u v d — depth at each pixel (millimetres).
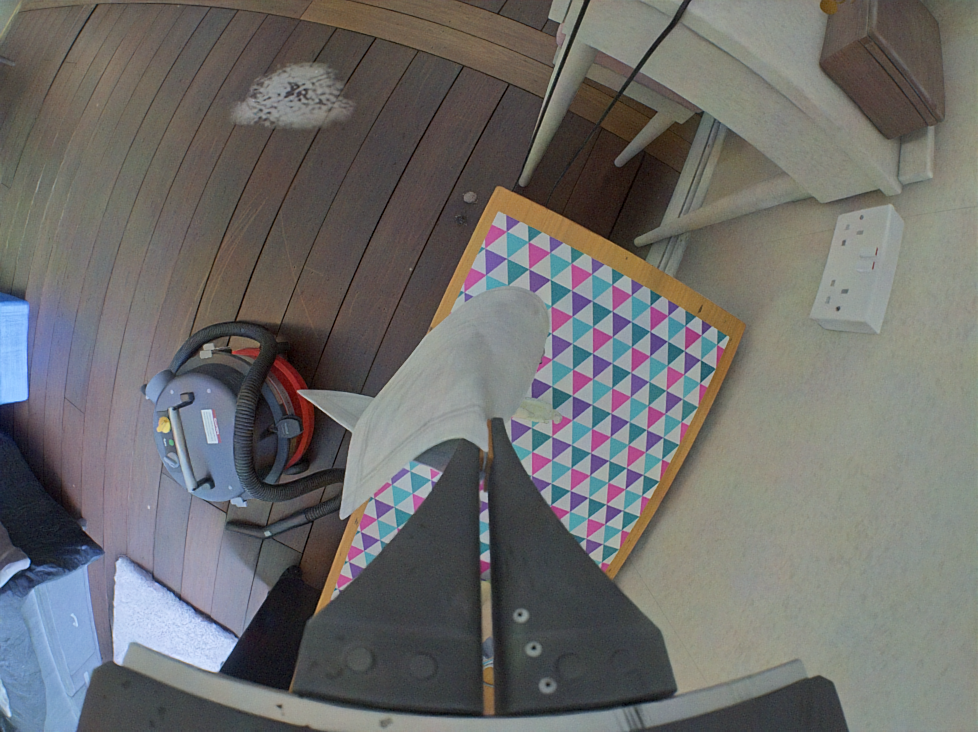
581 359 462
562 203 984
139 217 907
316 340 994
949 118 211
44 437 966
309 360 1000
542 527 77
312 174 936
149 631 1050
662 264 892
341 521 1063
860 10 183
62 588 813
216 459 696
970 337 188
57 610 771
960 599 125
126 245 915
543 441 473
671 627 407
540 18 905
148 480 1014
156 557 1052
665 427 480
